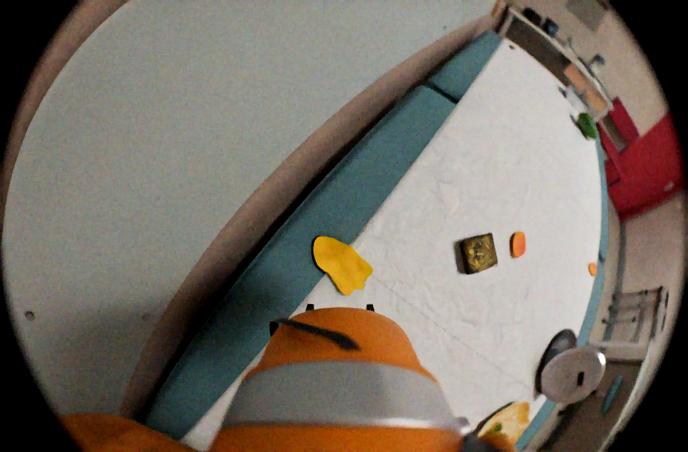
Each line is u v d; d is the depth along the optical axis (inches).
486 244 9.30
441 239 10.08
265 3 2.82
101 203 2.59
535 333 8.53
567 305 8.81
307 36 4.56
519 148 11.85
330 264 9.57
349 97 9.02
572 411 20.21
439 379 8.22
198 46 2.59
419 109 12.31
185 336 10.36
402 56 9.84
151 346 7.21
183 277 6.90
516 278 9.49
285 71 5.08
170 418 6.78
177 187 4.60
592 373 3.94
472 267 9.02
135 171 3.15
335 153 13.46
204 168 5.10
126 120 2.31
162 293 6.08
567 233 10.18
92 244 2.63
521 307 9.03
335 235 10.12
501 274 9.57
